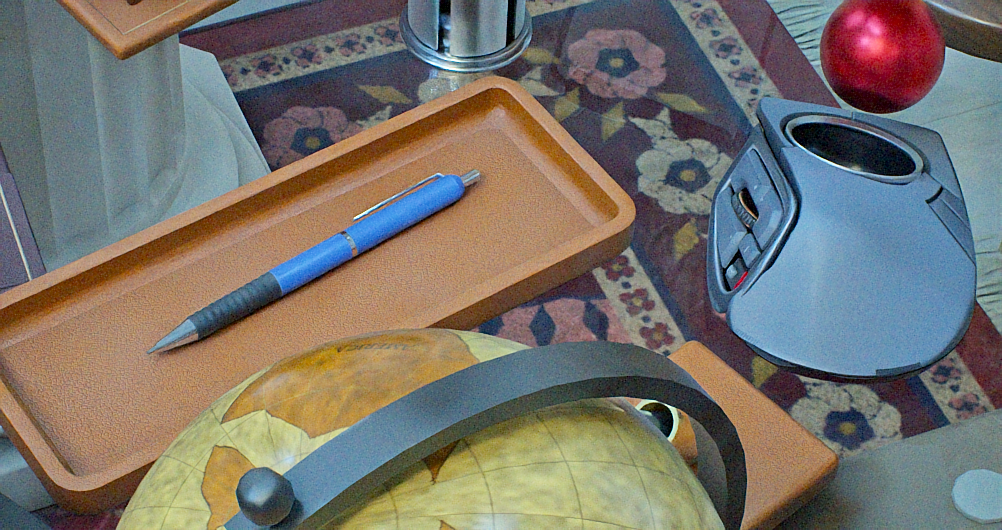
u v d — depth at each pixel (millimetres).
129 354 897
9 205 937
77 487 842
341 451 549
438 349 597
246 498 534
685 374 612
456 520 556
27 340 900
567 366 574
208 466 581
